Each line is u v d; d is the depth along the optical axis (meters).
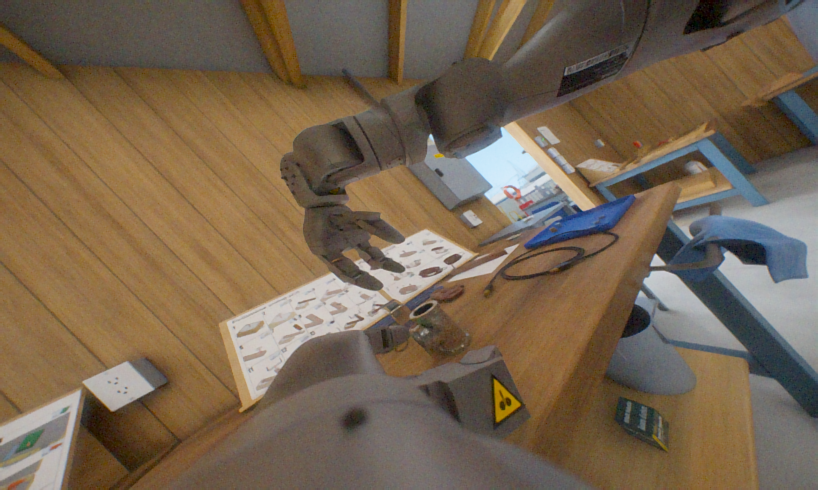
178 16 0.670
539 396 0.117
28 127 0.535
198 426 0.465
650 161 1.383
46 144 0.536
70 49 0.612
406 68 1.249
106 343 0.457
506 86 0.143
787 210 1.045
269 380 0.418
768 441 0.429
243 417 0.360
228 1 0.700
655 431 0.380
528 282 0.281
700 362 0.477
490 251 0.699
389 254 0.734
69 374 0.424
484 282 0.388
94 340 0.452
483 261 0.548
